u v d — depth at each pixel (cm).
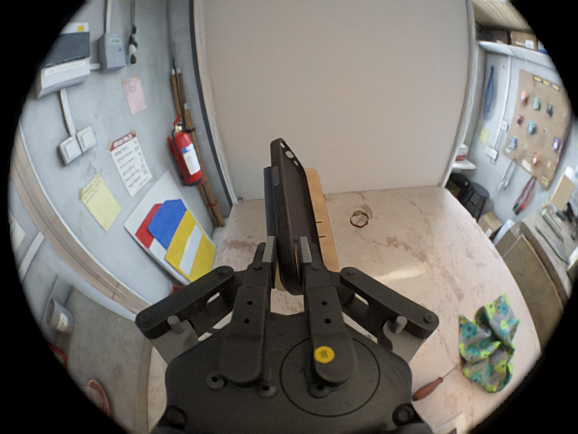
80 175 28.6
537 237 16.3
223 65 34.0
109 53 23.2
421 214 51.2
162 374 15.2
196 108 105.1
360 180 60.6
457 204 53.1
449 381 11.0
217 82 36.8
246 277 7.8
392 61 34.5
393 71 36.5
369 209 55.4
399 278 34.9
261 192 61.0
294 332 5.0
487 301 21.3
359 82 39.4
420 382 14.0
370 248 43.2
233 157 51.7
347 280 7.9
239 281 8.1
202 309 6.1
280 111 44.2
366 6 23.9
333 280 8.5
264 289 6.5
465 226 43.5
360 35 30.3
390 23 26.6
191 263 100.6
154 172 79.5
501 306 17.5
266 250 10.7
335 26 29.0
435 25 23.1
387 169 58.2
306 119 46.2
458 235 41.3
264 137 48.7
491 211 114.5
